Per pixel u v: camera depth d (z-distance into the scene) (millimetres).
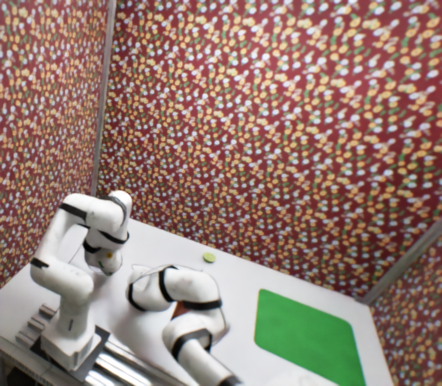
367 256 1057
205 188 1237
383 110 875
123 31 1124
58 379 843
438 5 755
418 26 782
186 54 1053
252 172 1117
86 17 997
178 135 1195
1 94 784
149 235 1400
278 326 1015
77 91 1103
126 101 1241
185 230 1374
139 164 1342
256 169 1106
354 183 981
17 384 1340
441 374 763
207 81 1058
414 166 897
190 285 716
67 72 1008
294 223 1124
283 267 1220
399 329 937
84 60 1074
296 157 1026
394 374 896
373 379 894
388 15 796
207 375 583
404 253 1003
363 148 931
